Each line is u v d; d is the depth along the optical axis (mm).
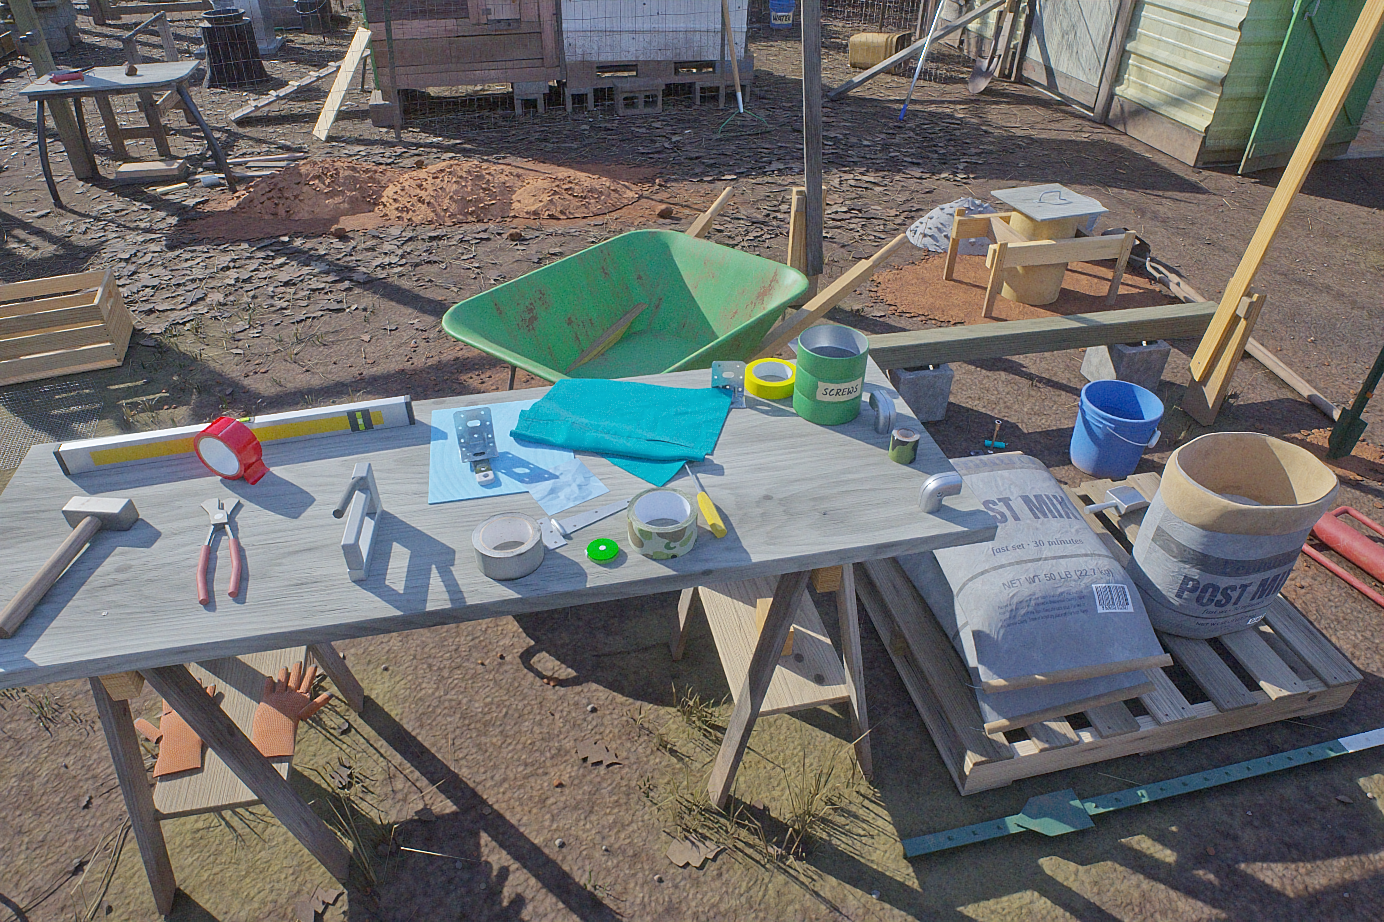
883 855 1766
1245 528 1828
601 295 2670
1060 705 1903
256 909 1668
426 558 1356
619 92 5871
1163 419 3036
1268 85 4994
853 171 5081
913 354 2892
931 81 6803
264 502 1463
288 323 3577
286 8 8411
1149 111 5507
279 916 1658
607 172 5034
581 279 2611
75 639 1218
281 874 1725
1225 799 1862
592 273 2643
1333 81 2322
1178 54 5230
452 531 1407
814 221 3466
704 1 5837
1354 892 1692
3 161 5278
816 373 1591
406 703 2065
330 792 1875
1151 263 3919
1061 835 1800
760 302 2598
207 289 3830
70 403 3095
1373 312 3710
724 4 5400
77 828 1795
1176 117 5283
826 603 2331
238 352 3374
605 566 1344
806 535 1403
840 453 1580
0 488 2705
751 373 1740
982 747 1828
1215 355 2901
